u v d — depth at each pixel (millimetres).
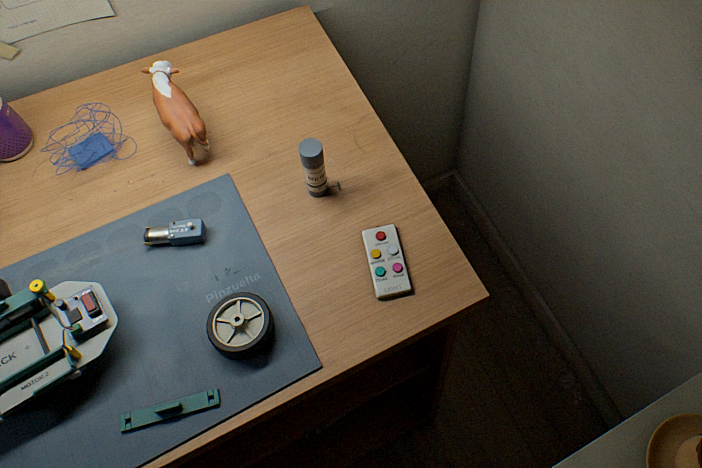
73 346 611
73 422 606
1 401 581
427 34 1172
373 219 744
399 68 1208
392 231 728
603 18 875
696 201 849
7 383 586
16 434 598
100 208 737
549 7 982
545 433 1359
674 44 773
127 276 690
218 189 755
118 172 765
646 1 788
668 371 1084
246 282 692
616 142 961
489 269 1565
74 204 739
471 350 1452
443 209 1654
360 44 1102
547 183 1216
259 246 716
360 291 694
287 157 787
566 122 1067
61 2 773
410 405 1302
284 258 712
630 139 926
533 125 1176
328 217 743
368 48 1120
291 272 703
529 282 1475
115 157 770
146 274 692
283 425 962
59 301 615
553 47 1015
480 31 1221
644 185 939
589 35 918
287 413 971
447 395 1394
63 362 603
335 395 989
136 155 780
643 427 666
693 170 830
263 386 632
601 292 1191
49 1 765
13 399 582
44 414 609
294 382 638
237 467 927
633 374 1203
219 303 652
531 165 1247
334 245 724
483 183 1512
